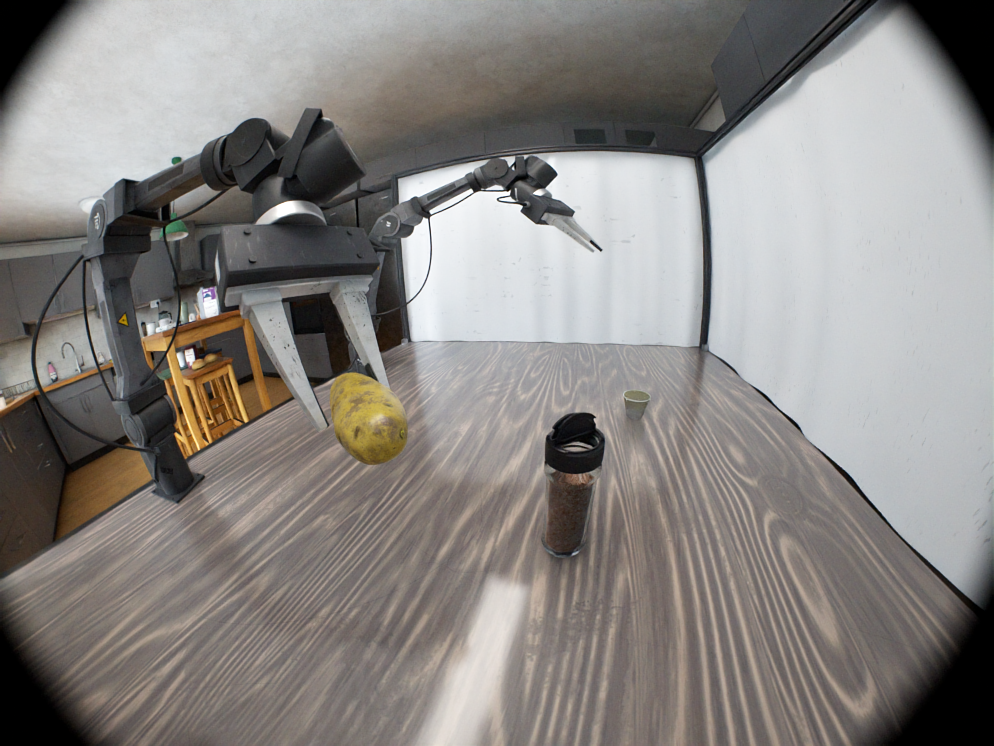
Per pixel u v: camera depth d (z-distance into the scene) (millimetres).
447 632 167
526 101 1718
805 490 209
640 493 300
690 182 683
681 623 139
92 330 1351
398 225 630
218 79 658
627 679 109
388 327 2577
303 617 159
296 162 175
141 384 227
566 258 887
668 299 832
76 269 987
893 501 104
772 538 176
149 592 112
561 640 153
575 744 73
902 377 118
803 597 103
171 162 1067
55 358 931
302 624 152
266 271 160
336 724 79
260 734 55
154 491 249
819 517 165
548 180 559
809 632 76
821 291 271
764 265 442
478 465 389
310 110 164
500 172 562
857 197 148
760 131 313
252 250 153
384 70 1149
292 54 749
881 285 144
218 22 357
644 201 756
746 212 468
